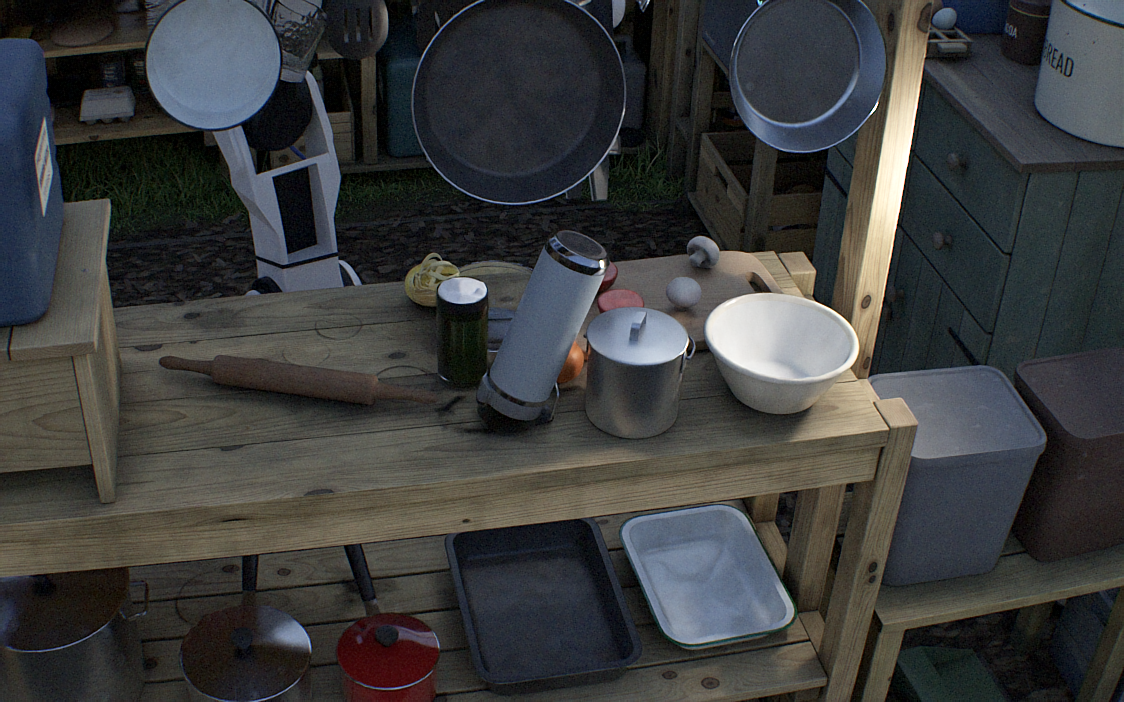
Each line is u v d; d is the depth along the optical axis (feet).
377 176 13.369
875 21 5.210
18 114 4.540
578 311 5.488
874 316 6.249
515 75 5.107
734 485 5.923
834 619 6.704
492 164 5.226
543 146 5.245
